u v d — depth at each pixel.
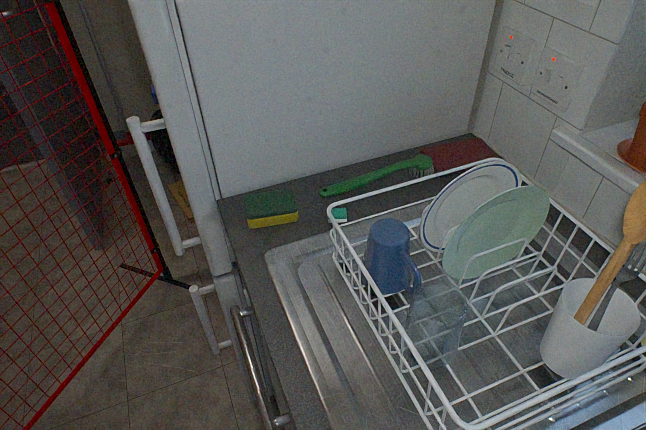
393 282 0.670
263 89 0.777
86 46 2.253
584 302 0.509
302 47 0.756
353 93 0.854
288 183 0.922
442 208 0.675
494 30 0.905
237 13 0.682
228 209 0.866
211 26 0.679
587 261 0.742
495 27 0.900
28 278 1.935
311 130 0.871
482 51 0.909
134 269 1.947
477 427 0.435
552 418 0.563
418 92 0.913
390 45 0.819
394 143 0.977
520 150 0.918
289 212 0.814
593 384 0.516
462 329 0.662
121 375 1.591
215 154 0.823
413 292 0.649
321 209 0.860
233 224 0.835
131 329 1.732
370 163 0.966
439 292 0.713
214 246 0.966
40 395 1.544
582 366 0.544
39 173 2.500
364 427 0.556
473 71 0.933
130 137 2.539
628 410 0.562
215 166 0.841
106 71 2.298
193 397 1.525
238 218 0.847
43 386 1.568
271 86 0.779
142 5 0.626
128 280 1.913
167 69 0.694
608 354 0.522
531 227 0.674
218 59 0.715
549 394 0.458
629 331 0.515
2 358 1.652
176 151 0.791
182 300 1.828
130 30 2.284
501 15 0.866
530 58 0.821
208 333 1.203
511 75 0.872
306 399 0.585
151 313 1.785
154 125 0.782
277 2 0.694
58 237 2.118
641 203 0.422
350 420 0.561
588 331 0.498
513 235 0.682
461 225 0.592
